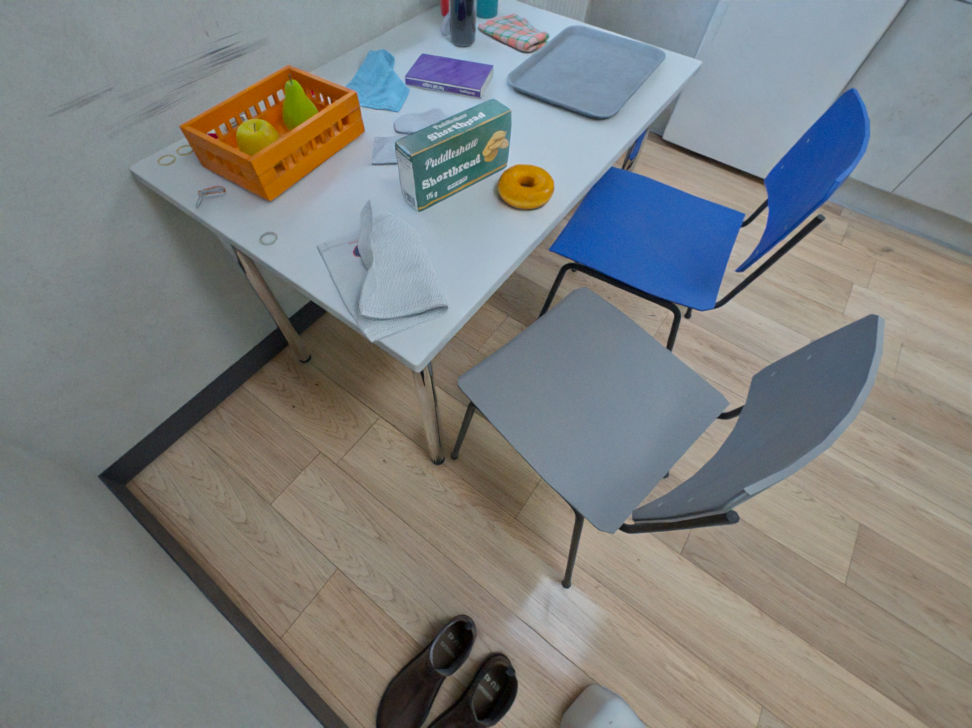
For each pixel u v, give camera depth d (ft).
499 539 3.783
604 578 3.640
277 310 3.897
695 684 3.274
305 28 3.133
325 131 2.808
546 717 3.155
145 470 4.039
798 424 1.799
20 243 2.459
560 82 3.234
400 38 3.571
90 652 1.865
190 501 3.900
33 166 2.333
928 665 3.366
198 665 2.390
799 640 3.436
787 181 3.178
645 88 3.231
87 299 2.897
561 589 3.590
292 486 3.989
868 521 3.926
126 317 3.174
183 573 3.295
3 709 1.371
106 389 3.341
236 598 3.510
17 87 2.135
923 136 5.071
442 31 3.517
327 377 4.590
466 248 2.326
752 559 3.740
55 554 2.284
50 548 2.296
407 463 4.121
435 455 3.863
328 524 3.822
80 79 2.305
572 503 2.479
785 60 5.243
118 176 2.674
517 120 2.975
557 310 3.232
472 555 3.712
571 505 2.495
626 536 3.818
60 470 3.233
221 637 2.869
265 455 4.135
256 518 3.835
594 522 2.423
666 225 3.775
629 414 2.830
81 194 2.570
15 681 1.485
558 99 3.109
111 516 3.208
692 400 2.859
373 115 2.973
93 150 2.507
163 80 2.604
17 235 2.429
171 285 3.328
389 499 3.943
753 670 3.327
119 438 3.667
